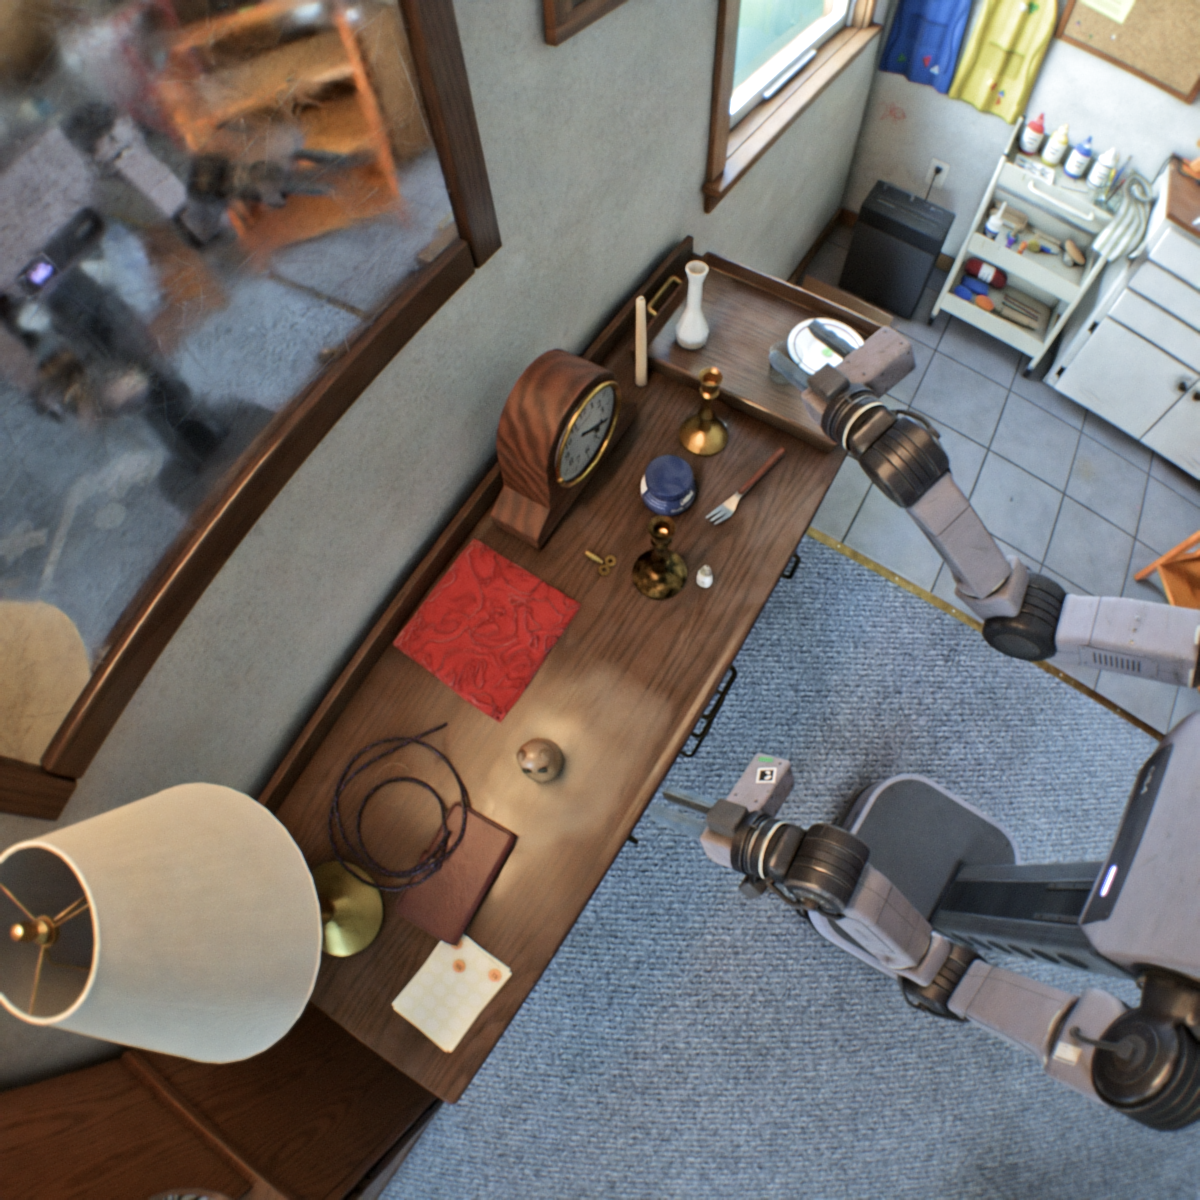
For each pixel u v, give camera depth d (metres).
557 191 0.877
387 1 0.457
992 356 2.307
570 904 0.923
